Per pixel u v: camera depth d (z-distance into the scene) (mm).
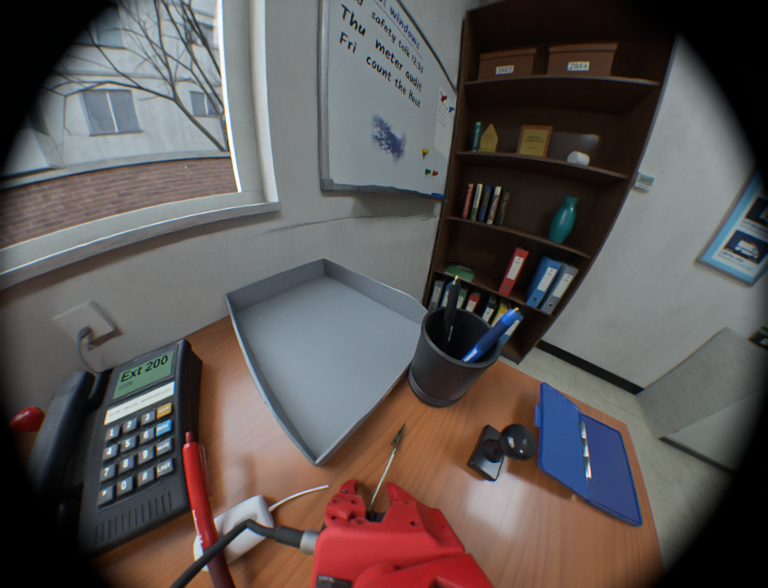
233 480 87
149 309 166
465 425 150
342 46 188
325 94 231
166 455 66
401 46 263
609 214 430
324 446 126
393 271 804
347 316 298
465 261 1305
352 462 120
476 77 603
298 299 336
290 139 249
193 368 153
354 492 80
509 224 965
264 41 118
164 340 195
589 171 420
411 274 995
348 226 477
